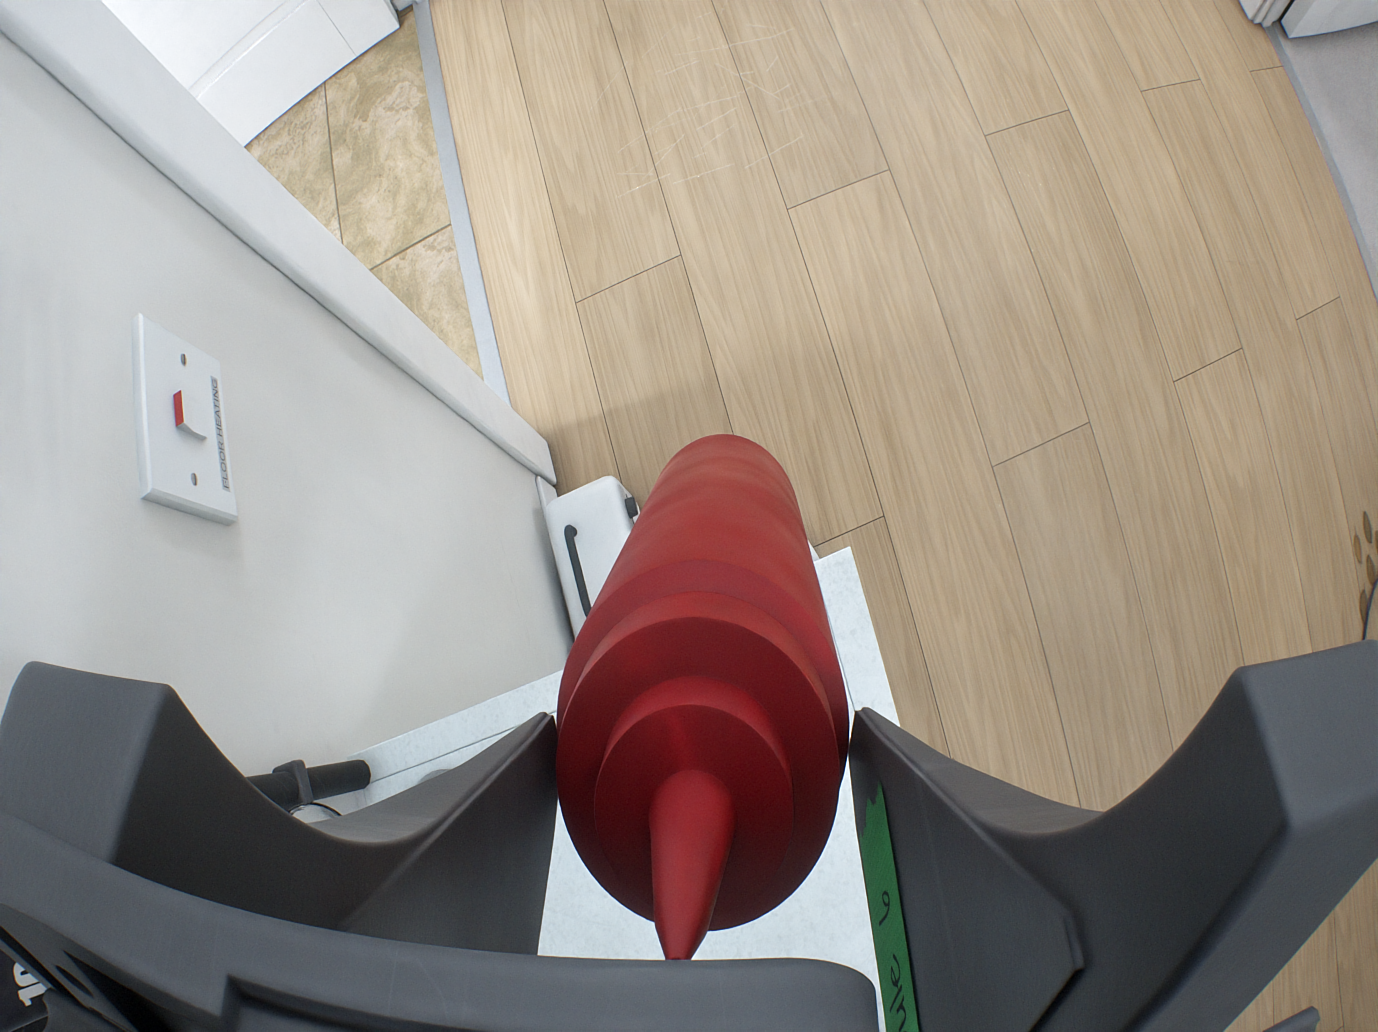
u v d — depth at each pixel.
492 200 1.431
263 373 0.523
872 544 1.288
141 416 0.360
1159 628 1.212
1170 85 1.297
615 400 1.363
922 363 1.307
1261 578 1.190
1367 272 1.195
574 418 1.369
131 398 0.360
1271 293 1.232
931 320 1.312
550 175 1.422
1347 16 1.195
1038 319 1.290
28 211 0.266
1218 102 1.280
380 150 1.478
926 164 1.340
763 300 1.350
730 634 0.132
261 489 0.488
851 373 1.320
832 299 1.336
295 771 0.414
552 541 1.178
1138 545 1.231
